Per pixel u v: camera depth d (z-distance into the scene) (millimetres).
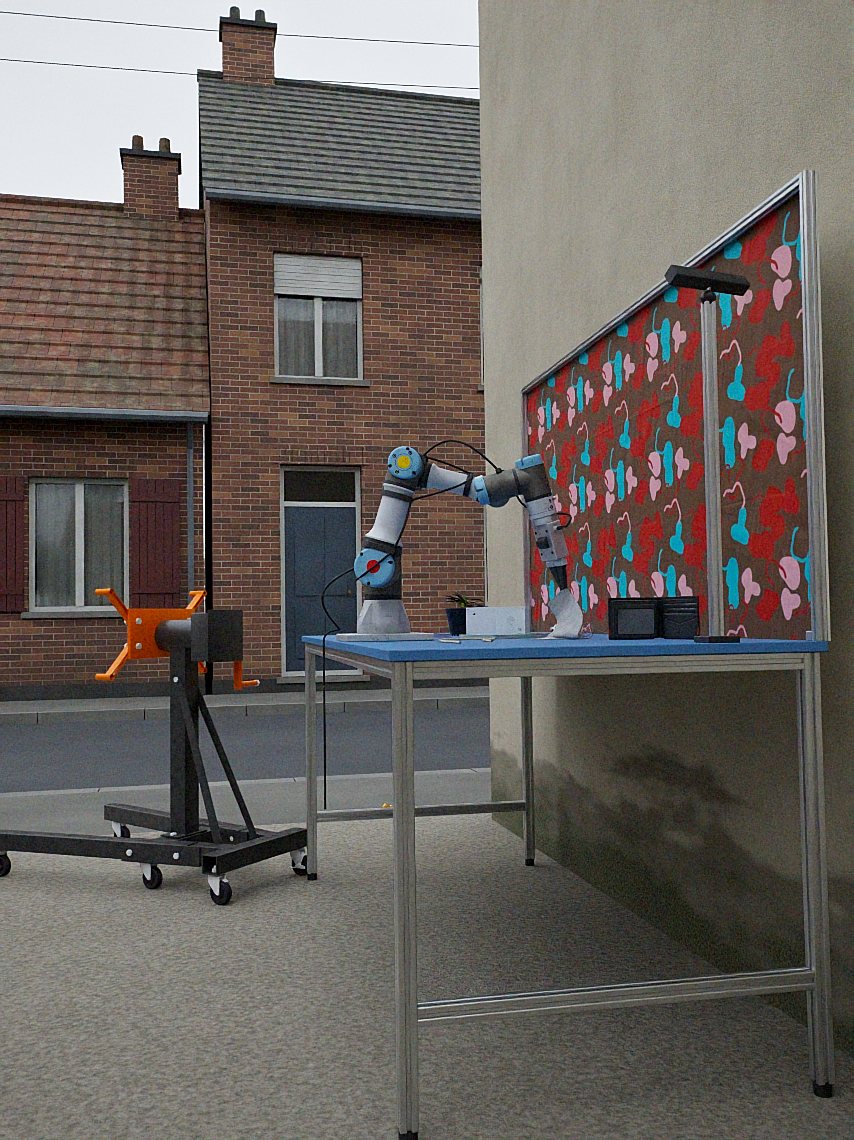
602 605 2917
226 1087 1887
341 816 3398
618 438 2794
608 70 3095
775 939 2231
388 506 2311
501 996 1724
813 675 1851
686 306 2388
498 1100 1819
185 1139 1702
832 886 2031
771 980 1804
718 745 2464
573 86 3377
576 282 3355
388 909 3015
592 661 1762
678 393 2431
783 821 2196
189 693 3441
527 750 3532
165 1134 1720
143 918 2967
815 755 1847
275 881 3359
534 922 2866
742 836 2360
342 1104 1813
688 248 2601
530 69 3801
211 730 3462
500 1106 1796
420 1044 2060
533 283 3776
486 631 2778
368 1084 1888
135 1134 1722
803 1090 1845
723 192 2430
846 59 1979
